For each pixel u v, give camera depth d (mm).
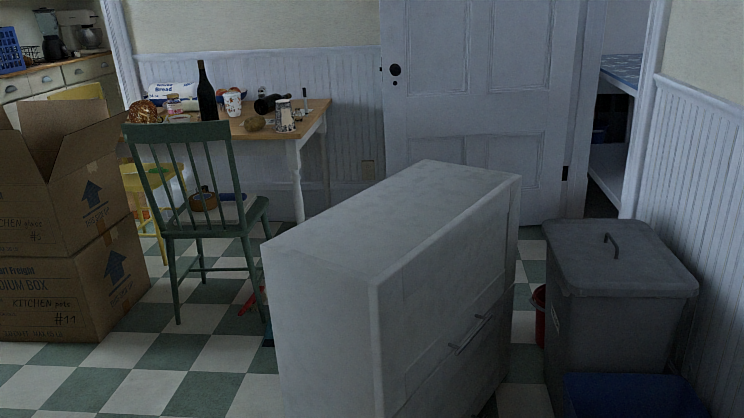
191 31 2904
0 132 1814
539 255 2717
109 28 2925
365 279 1088
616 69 2925
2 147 1849
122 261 2367
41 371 2053
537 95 2727
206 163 3207
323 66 2896
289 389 1410
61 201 1996
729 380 1266
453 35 2593
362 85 2915
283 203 3244
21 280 2104
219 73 2976
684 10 1503
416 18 2551
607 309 1372
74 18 4318
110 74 4566
